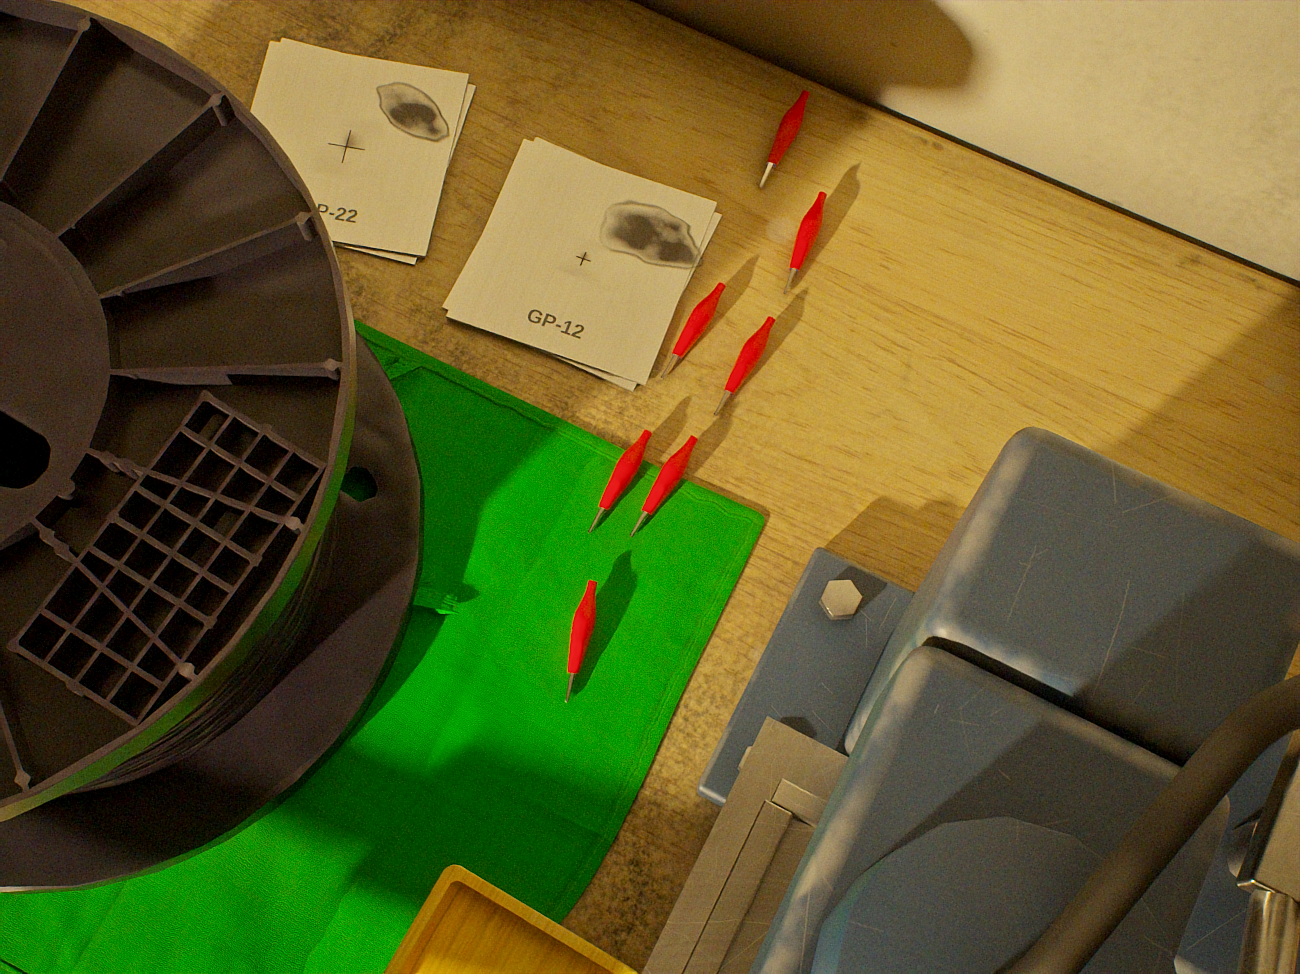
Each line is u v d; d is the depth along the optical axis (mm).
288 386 545
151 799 656
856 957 331
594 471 714
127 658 516
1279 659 412
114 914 657
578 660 678
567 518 707
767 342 735
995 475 432
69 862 649
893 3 705
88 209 553
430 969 639
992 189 758
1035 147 747
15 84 583
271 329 552
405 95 774
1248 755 320
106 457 524
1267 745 322
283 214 566
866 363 731
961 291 741
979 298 740
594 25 789
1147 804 400
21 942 654
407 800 669
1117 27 651
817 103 774
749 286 744
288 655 663
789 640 674
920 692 409
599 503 703
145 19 793
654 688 683
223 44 788
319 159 763
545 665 686
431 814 666
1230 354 729
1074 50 675
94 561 522
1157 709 407
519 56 784
